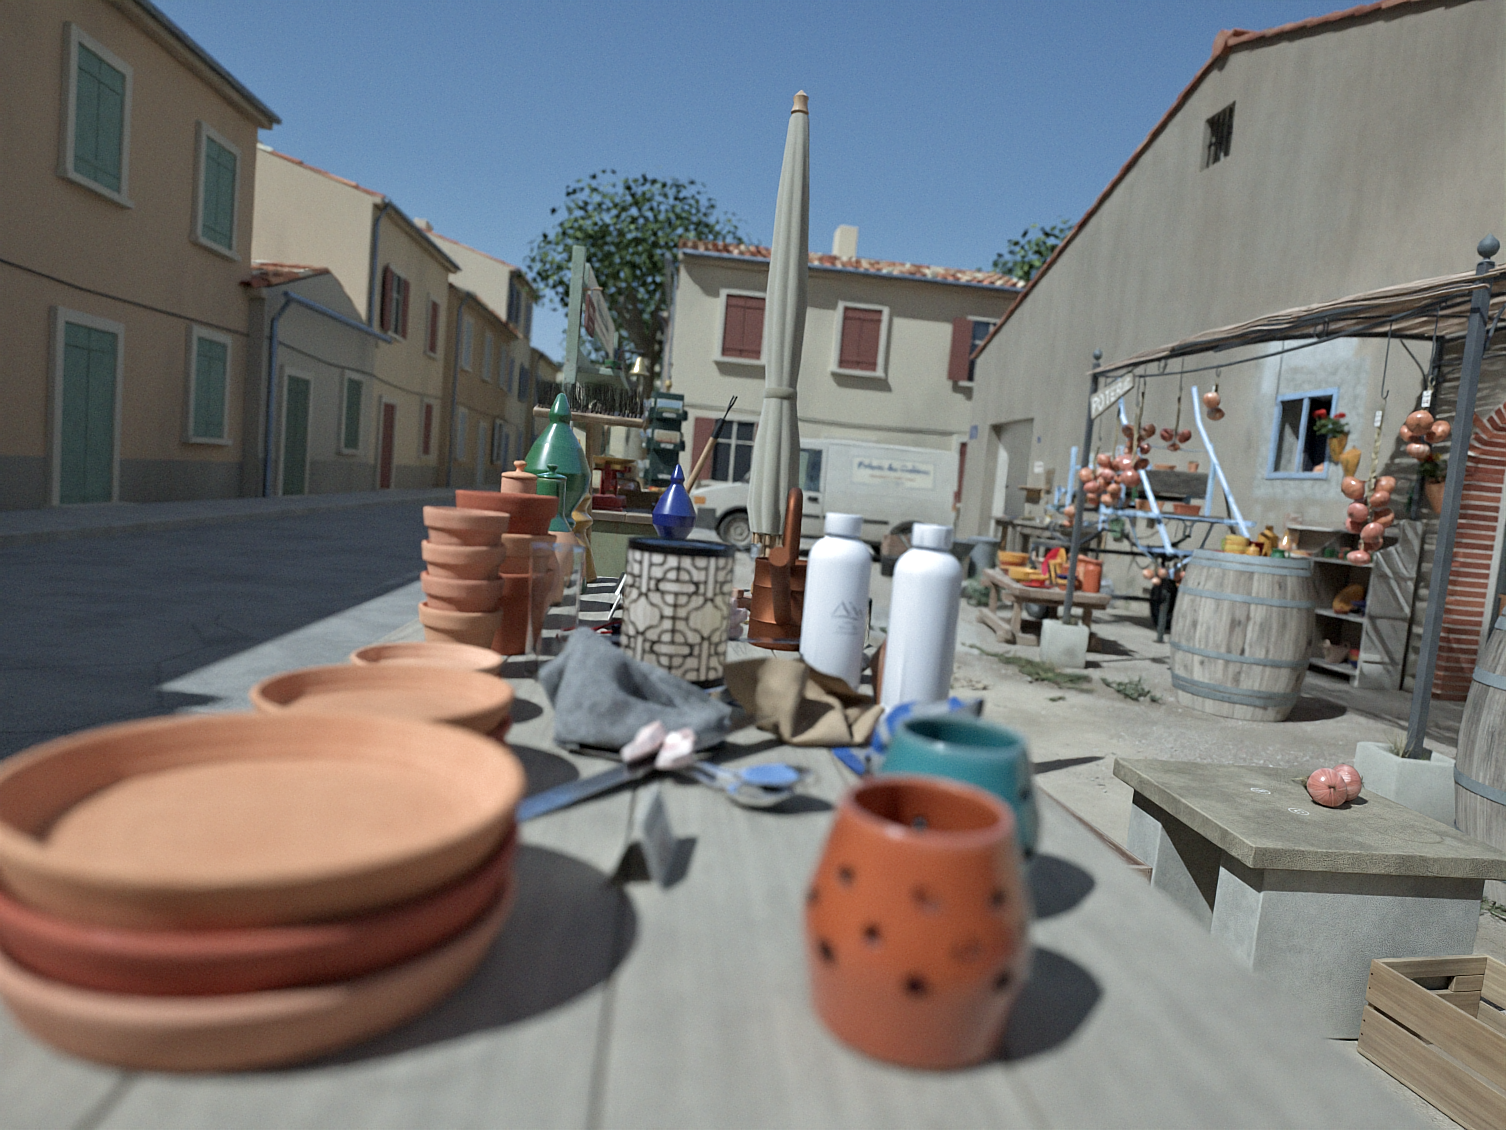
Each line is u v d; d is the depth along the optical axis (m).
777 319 2.778
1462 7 6.514
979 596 9.307
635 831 0.649
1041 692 5.390
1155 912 0.590
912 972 0.388
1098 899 0.603
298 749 0.547
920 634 0.955
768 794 0.734
